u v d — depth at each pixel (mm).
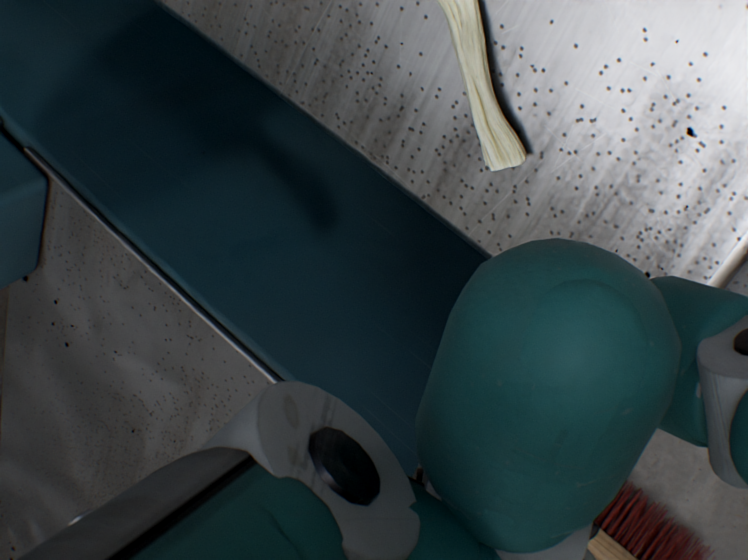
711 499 1262
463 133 286
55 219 443
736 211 243
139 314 432
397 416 404
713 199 246
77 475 556
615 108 252
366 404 402
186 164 471
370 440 64
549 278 58
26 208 424
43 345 507
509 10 258
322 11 297
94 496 554
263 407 57
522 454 58
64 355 496
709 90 233
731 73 227
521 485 60
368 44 292
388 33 286
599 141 260
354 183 512
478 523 64
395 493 61
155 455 482
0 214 409
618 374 55
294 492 52
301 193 489
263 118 525
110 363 468
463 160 291
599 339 55
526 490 60
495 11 261
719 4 221
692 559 1259
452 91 282
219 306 411
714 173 242
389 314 448
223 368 410
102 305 449
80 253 442
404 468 384
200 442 449
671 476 1290
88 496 560
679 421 89
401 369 425
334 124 315
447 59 278
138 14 558
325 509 53
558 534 64
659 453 1286
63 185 427
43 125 452
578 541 66
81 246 438
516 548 64
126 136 470
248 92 538
